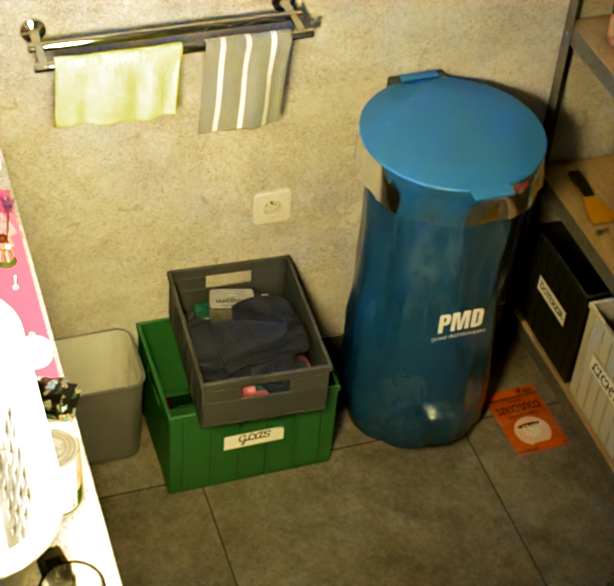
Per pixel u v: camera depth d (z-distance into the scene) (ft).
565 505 10.250
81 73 8.356
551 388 10.886
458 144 9.106
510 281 11.290
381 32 9.424
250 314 9.974
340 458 10.462
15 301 7.285
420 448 10.579
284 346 9.833
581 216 10.158
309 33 8.706
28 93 8.871
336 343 11.133
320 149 9.890
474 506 10.196
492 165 8.966
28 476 5.728
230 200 9.925
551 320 10.788
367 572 9.711
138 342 10.397
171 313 10.213
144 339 10.170
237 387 9.400
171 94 8.644
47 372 6.925
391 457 10.497
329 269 10.646
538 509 10.208
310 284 10.683
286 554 9.785
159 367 10.620
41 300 7.318
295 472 10.338
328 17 9.217
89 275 9.954
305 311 9.936
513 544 9.960
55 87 8.360
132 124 9.264
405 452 10.542
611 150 10.787
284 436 10.105
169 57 8.469
